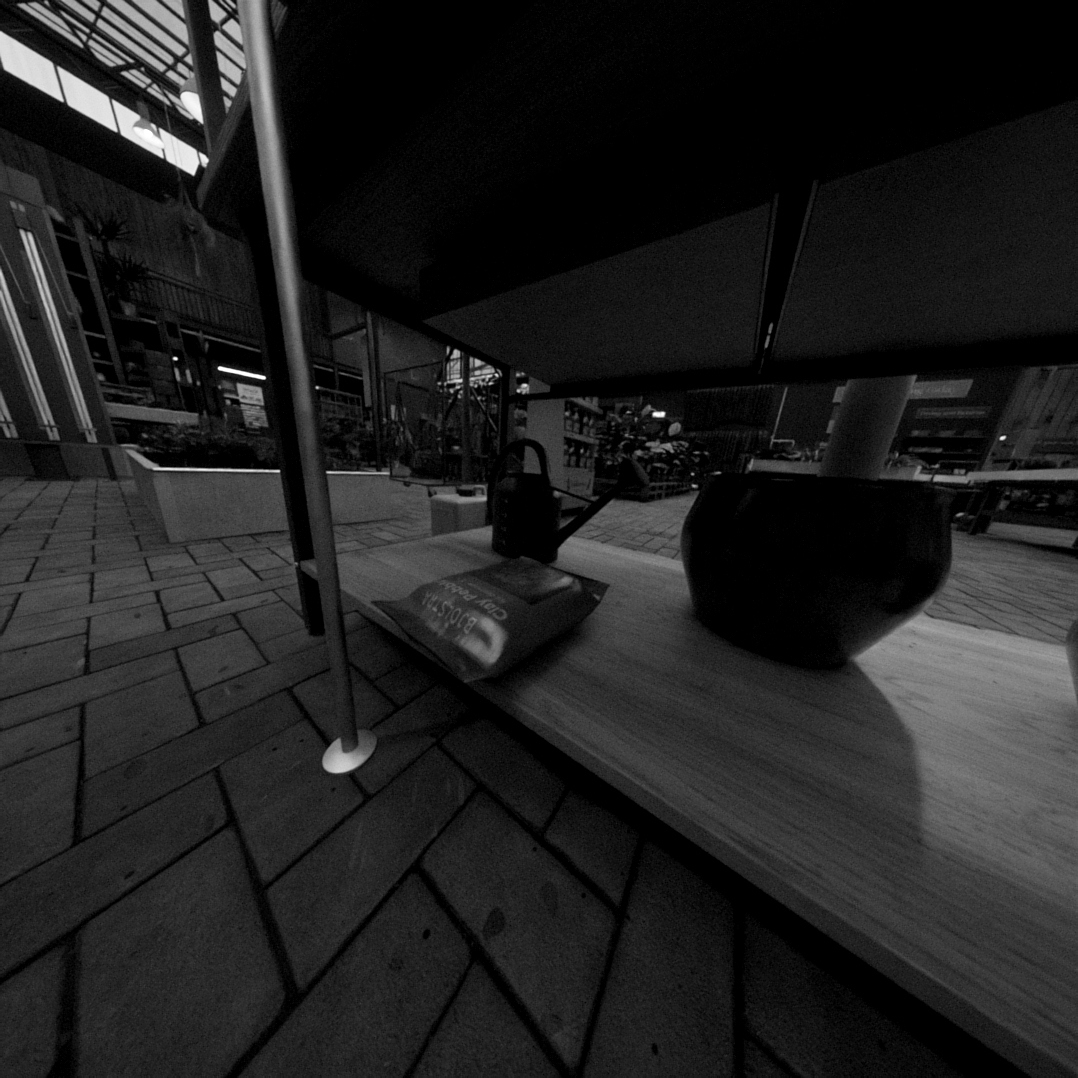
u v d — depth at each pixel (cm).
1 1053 21.0
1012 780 26.4
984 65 20.1
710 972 26.8
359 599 49.4
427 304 54.7
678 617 51.9
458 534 96.5
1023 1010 14.5
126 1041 21.7
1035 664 45.9
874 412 68.5
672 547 182.7
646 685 34.7
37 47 519.4
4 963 24.4
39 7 512.5
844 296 39.3
